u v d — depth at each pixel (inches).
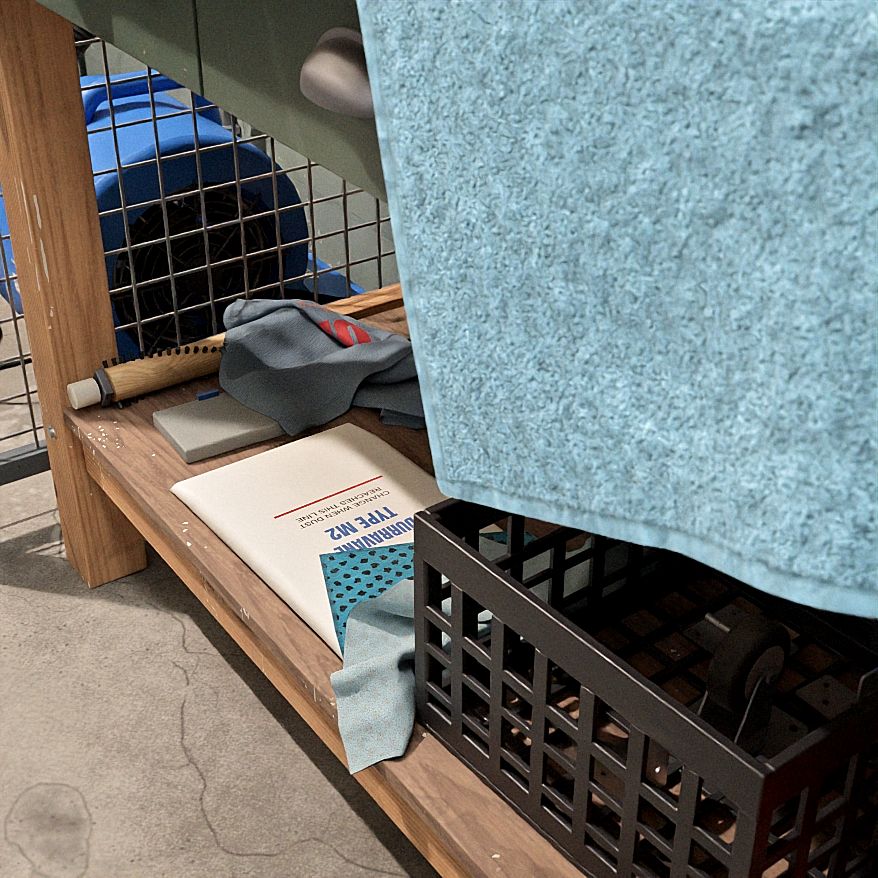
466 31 23.49
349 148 33.08
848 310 18.17
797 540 19.72
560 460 24.89
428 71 24.74
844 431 18.71
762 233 19.23
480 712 43.79
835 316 18.37
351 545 49.94
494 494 27.16
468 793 41.25
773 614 47.83
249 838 52.59
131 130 69.82
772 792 31.50
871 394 18.21
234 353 61.74
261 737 57.16
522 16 22.22
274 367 62.50
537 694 37.46
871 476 18.56
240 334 62.42
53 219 56.47
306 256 75.46
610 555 47.55
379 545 49.98
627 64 20.63
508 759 39.88
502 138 23.56
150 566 67.07
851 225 17.81
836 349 18.47
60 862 51.65
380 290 70.28
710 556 21.97
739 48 18.69
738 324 20.16
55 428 61.96
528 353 24.84
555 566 44.63
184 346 61.65
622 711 34.50
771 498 20.08
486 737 40.50
